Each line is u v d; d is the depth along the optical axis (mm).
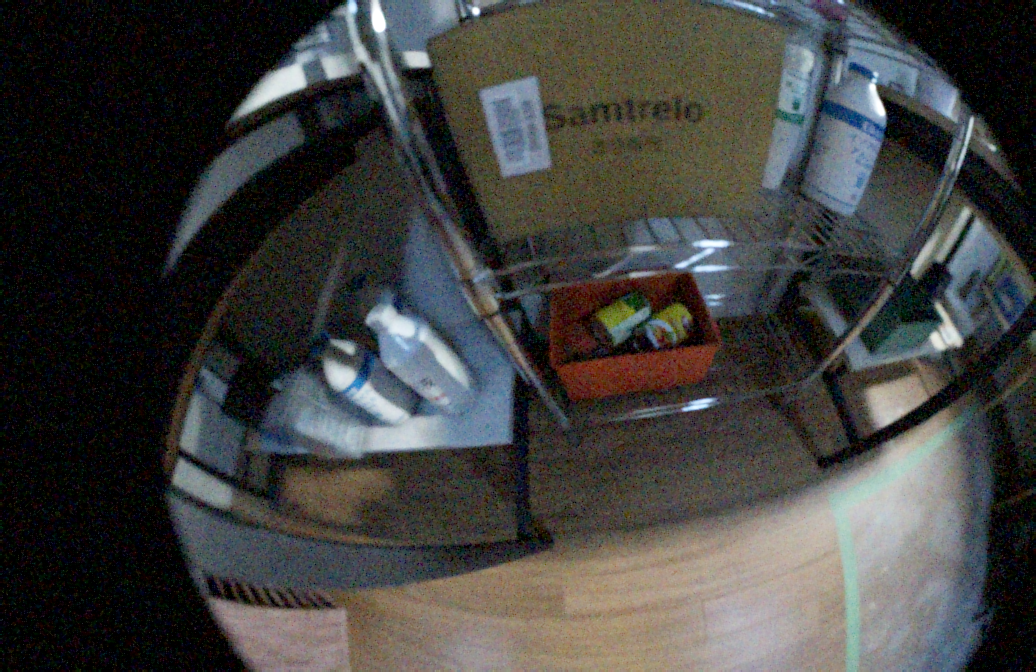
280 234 224
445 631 408
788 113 158
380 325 254
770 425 611
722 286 614
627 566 492
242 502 498
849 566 396
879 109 84
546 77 101
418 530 542
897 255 201
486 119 119
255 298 288
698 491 557
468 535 539
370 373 329
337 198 250
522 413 517
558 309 513
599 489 580
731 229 468
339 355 277
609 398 689
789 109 153
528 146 145
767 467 562
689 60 91
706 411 648
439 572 172
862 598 338
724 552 483
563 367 400
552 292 483
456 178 282
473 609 446
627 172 176
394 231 361
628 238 482
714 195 195
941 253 393
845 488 498
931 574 268
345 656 273
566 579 485
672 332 464
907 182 253
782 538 475
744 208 205
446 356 354
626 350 559
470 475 614
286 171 81
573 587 476
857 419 580
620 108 128
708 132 143
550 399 413
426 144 102
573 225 215
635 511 550
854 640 278
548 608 452
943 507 359
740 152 155
